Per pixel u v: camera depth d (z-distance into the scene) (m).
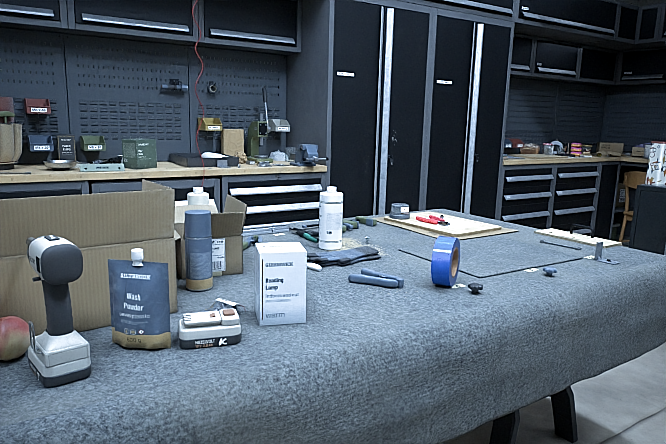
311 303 1.293
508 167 4.223
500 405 1.320
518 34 4.488
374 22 3.302
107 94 3.023
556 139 5.104
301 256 1.138
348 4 3.179
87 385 0.878
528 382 1.364
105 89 3.013
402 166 3.627
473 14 3.743
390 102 3.477
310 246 1.864
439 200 3.874
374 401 1.055
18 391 0.853
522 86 4.919
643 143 5.384
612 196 5.123
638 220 3.680
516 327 1.291
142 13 2.870
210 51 3.298
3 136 2.504
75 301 1.071
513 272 1.610
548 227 4.648
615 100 5.583
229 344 1.045
